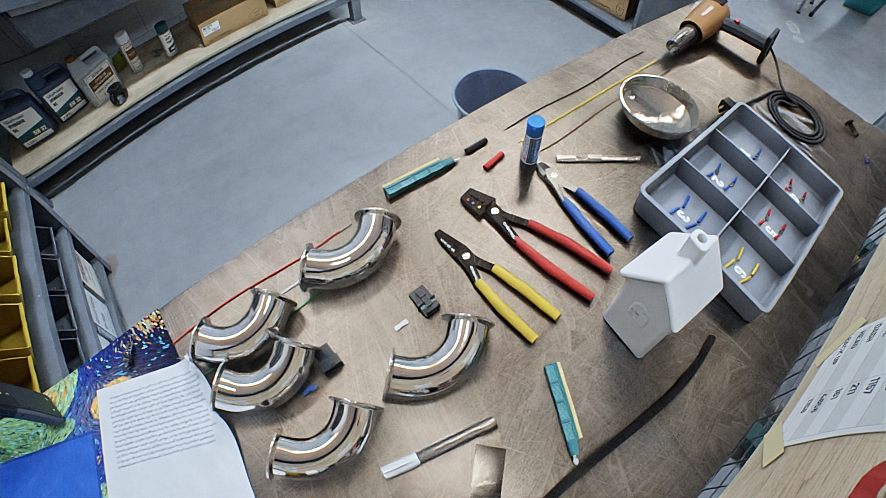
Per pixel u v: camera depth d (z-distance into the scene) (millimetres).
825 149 777
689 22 941
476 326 548
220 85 2189
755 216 686
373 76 2174
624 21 2274
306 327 603
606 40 2347
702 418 535
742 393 548
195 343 532
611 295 624
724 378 560
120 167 1939
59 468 484
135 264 1676
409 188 708
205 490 487
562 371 559
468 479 510
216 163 1924
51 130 1785
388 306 618
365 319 609
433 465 519
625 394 556
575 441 517
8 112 1611
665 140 766
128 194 1855
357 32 2365
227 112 2083
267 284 633
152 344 581
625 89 788
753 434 1172
